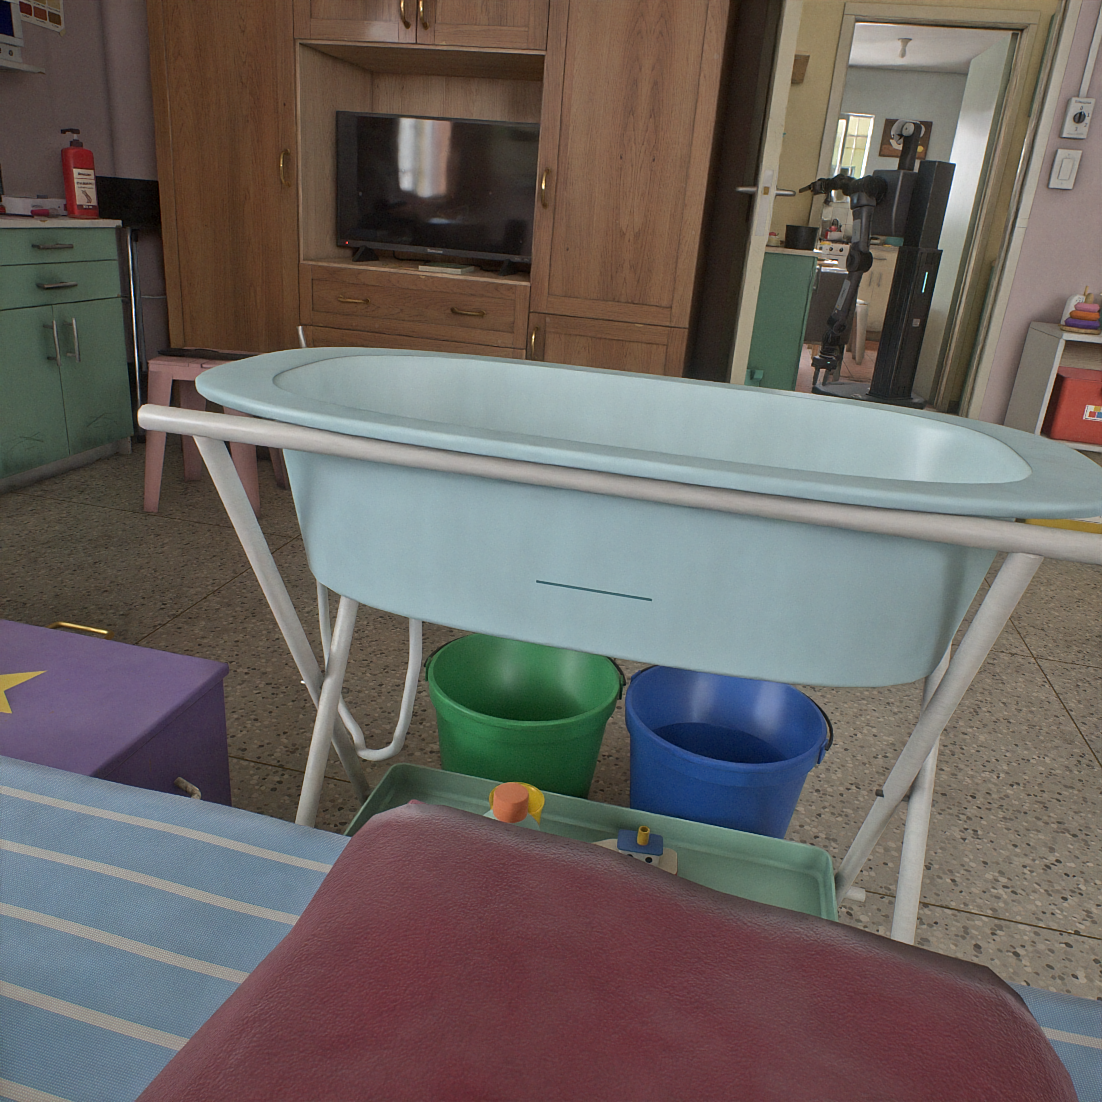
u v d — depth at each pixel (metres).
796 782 1.239
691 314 2.751
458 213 2.941
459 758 1.308
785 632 0.725
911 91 8.233
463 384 1.022
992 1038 0.390
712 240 3.128
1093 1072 0.499
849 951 0.434
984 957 1.239
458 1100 0.344
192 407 2.836
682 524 0.700
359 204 3.004
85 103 3.319
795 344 4.229
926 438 0.903
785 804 1.248
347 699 1.744
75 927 0.540
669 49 2.445
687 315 2.671
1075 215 2.857
